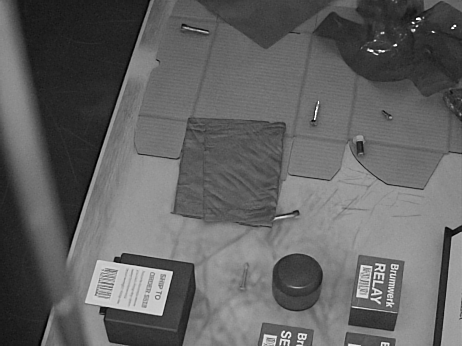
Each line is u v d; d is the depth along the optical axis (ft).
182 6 6.802
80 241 5.808
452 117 6.280
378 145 6.162
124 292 5.341
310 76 6.460
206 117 6.282
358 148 6.105
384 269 5.479
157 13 6.782
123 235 5.830
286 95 6.376
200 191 5.974
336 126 6.241
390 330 5.481
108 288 5.354
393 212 5.909
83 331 0.992
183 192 5.969
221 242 5.803
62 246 0.877
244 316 5.544
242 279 5.646
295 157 6.114
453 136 6.199
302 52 6.572
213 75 6.467
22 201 0.814
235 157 6.098
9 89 0.708
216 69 6.494
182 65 6.514
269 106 6.328
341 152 6.134
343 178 6.042
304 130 6.225
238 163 6.074
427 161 6.096
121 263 5.441
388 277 5.452
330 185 6.015
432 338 5.460
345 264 5.720
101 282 5.374
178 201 5.935
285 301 5.499
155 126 6.246
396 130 6.224
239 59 6.540
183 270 5.417
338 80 6.442
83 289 5.636
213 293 5.623
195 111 6.309
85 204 5.947
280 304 5.558
